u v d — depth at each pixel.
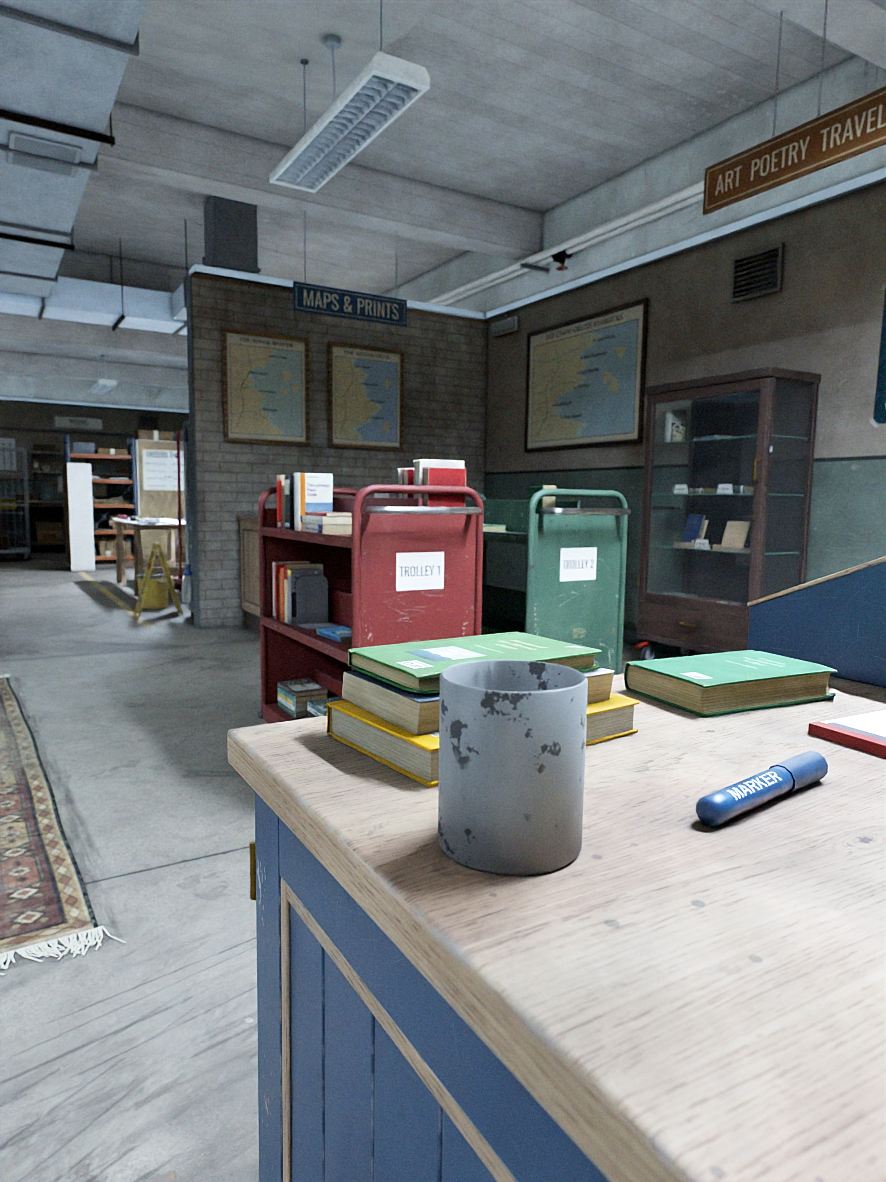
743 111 4.574
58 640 5.363
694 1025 0.282
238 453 5.924
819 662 0.871
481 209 5.913
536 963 0.318
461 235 5.852
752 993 0.301
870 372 4.003
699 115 4.626
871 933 0.344
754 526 4.095
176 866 2.113
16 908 1.885
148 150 4.686
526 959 0.320
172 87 4.400
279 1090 0.597
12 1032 1.459
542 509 2.490
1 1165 1.173
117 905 1.910
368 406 6.430
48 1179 1.149
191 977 1.628
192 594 6.055
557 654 0.611
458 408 6.890
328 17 3.740
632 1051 0.268
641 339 5.348
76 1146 1.207
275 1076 0.605
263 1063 0.632
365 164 5.357
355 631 2.185
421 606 2.298
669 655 5.143
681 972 0.313
